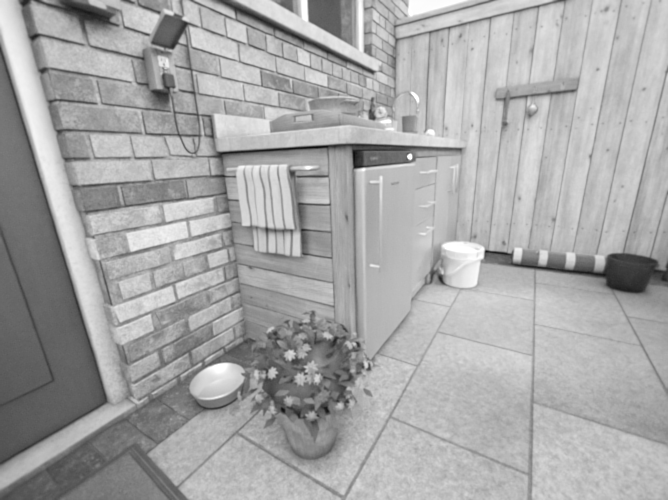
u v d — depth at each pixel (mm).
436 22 2354
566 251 2318
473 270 1972
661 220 2006
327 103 1447
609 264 1910
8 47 782
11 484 843
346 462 886
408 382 1194
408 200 1408
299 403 722
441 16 2327
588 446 906
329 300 1172
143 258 1065
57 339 963
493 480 822
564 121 2129
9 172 831
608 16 1892
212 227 1283
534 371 1223
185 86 1114
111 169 952
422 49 2465
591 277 2097
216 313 1354
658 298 1773
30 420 931
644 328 1484
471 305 1772
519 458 878
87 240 956
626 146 2001
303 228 1147
